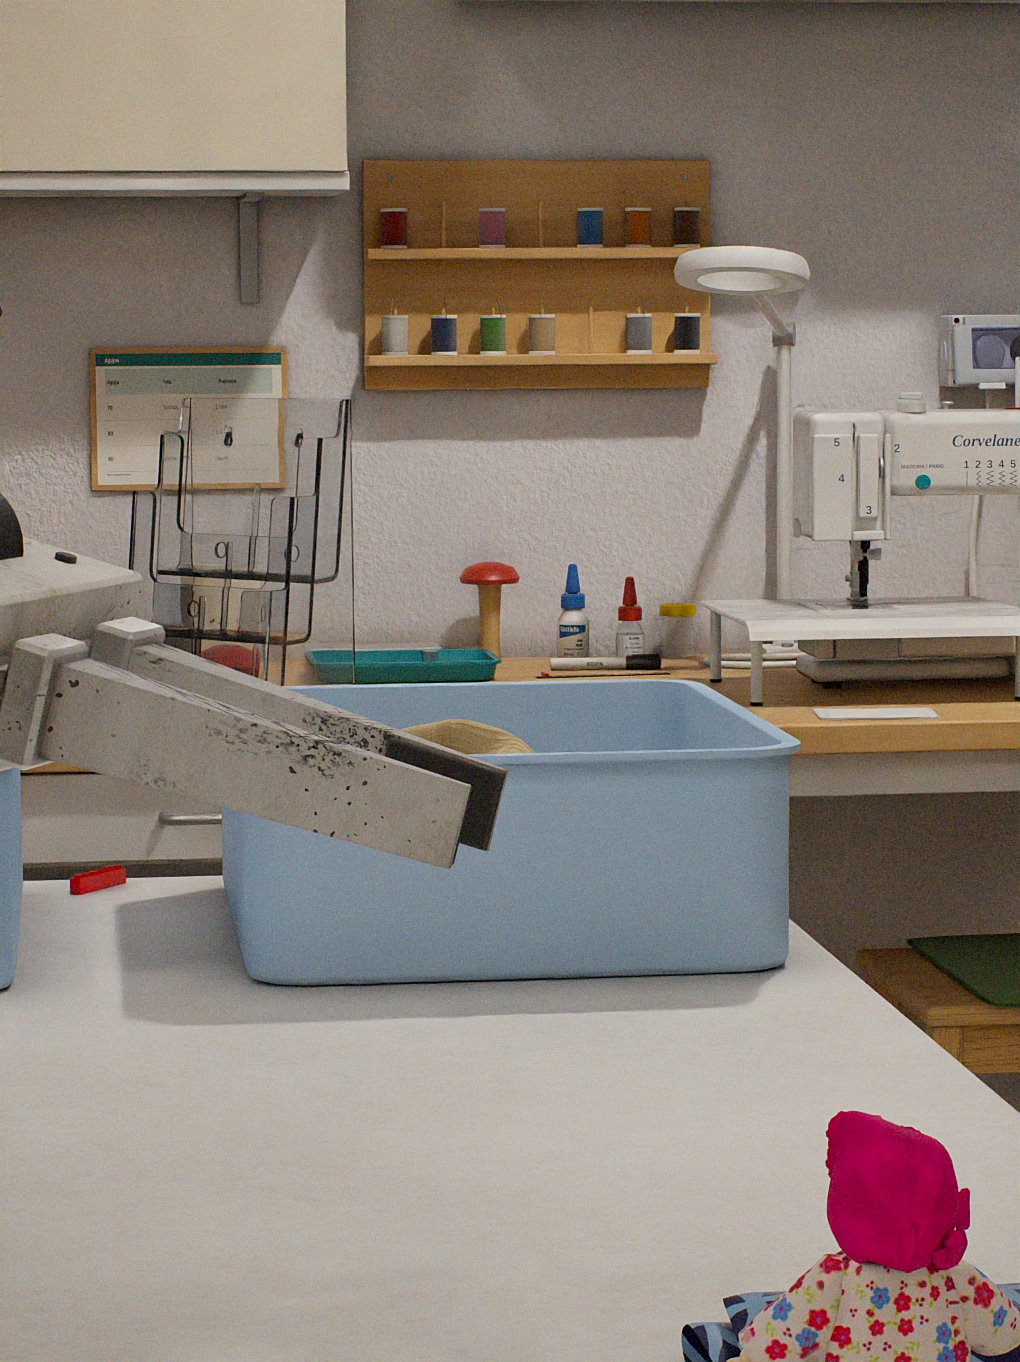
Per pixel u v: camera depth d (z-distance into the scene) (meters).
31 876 3.916
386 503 3.923
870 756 3.337
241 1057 1.604
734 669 3.804
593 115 3.907
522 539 3.948
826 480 3.521
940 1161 0.895
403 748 0.870
